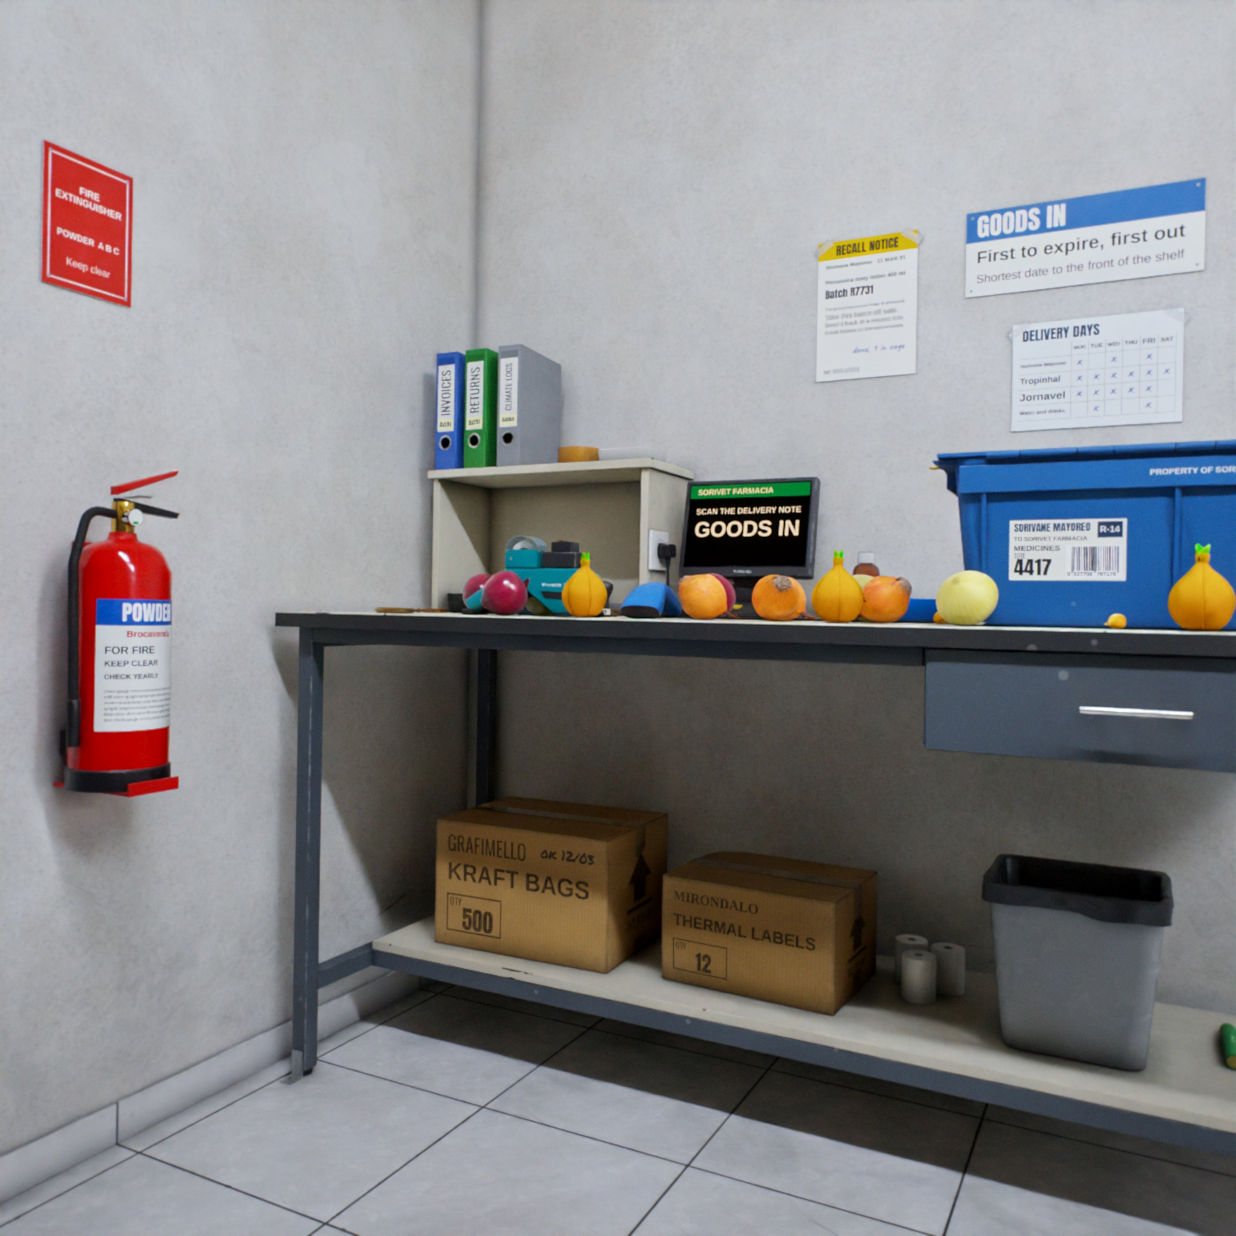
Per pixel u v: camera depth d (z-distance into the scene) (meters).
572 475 2.301
